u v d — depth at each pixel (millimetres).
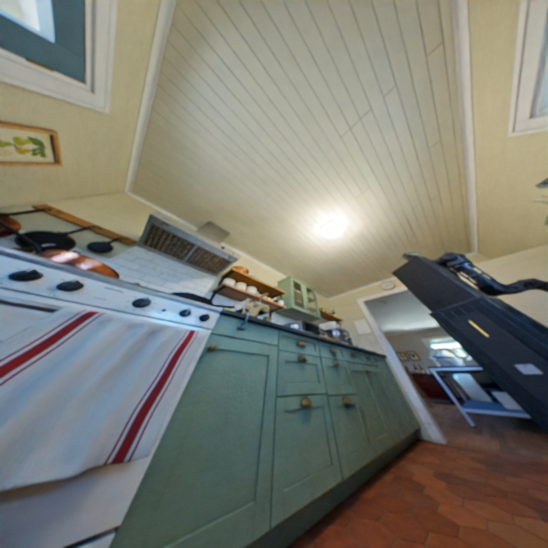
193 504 385
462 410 1972
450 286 756
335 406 905
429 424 1458
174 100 1016
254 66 898
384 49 844
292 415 701
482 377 3049
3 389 274
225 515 407
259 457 524
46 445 270
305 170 1340
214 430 495
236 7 756
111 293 511
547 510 655
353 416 963
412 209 1625
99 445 300
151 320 536
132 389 370
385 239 1974
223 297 1503
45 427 276
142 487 350
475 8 717
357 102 1007
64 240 879
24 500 258
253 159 1280
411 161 1270
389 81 934
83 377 337
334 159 1269
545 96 753
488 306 612
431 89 957
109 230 1157
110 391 353
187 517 368
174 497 373
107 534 287
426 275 879
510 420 2270
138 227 1362
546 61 675
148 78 929
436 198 1521
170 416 426
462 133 1119
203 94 991
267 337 884
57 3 546
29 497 262
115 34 702
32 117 696
